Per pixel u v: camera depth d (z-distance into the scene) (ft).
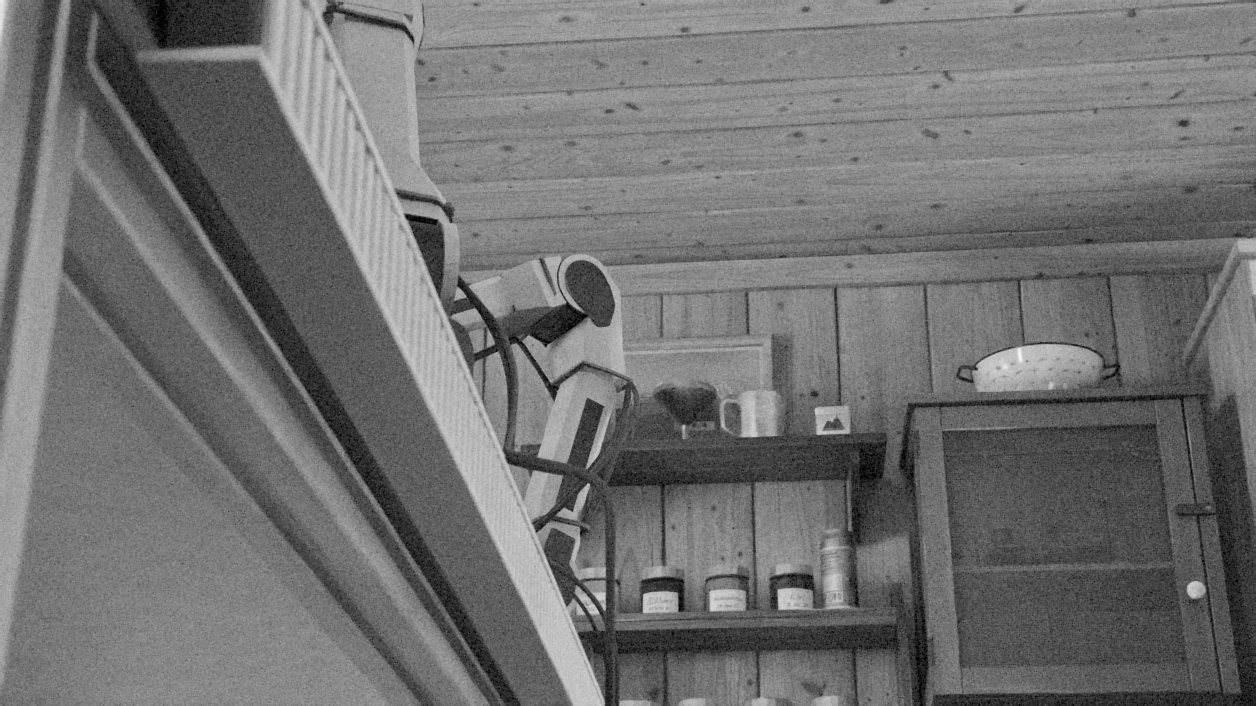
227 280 1.771
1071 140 10.661
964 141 10.664
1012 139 10.646
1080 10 9.467
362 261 1.729
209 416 1.949
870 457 11.064
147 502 2.528
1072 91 10.174
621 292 12.030
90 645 3.225
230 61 1.406
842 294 11.947
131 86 1.510
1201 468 10.147
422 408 2.054
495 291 5.370
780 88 10.127
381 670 2.839
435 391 2.104
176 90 1.443
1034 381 10.677
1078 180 11.094
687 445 10.933
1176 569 9.943
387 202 1.870
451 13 9.467
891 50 9.787
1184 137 10.640
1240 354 10.241
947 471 10.302
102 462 2.383
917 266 11.902
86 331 1.673
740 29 9.600
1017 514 10.168
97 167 1.427
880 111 10.354
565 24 9.556
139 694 3.565
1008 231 11.732
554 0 9.359
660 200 11.308
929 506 10.203
